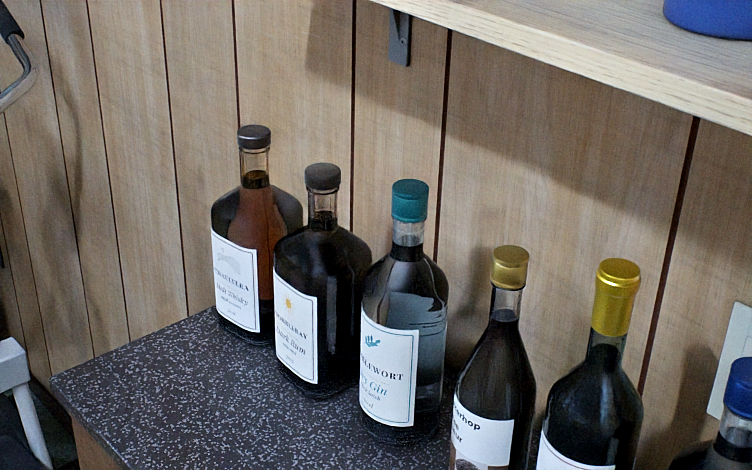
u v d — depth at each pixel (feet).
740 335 2.521
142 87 4.716
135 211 5.256
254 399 3.316
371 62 3.331
